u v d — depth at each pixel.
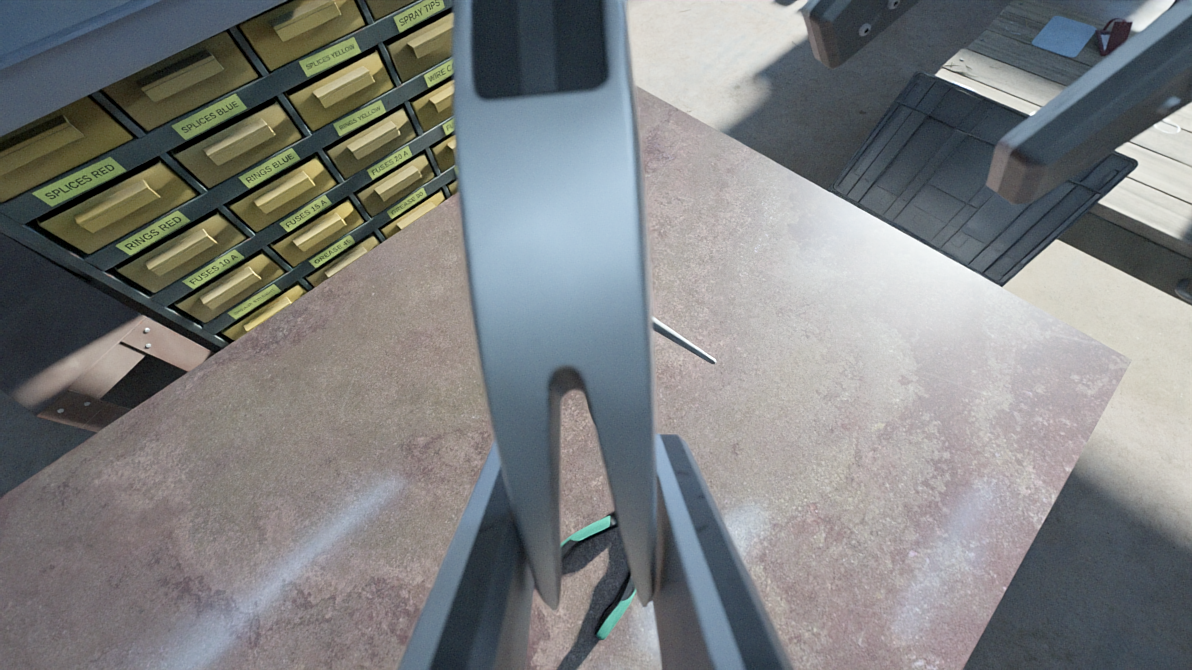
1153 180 1.125
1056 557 1.111
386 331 0.633
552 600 0.072
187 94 0.628
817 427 0.537
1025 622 1.052
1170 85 0.073
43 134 0.543
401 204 0.993
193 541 0.513
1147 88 0.072
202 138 0.777
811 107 1.956
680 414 0.554
